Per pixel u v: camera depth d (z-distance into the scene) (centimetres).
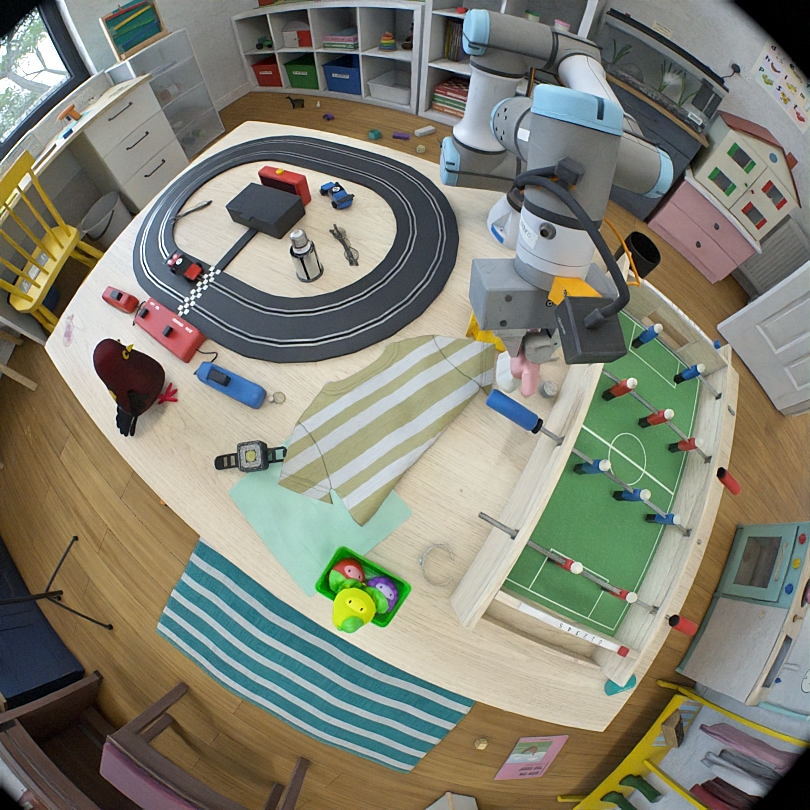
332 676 87.1
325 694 85.3
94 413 51.1
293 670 87.4
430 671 41.7
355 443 49.3
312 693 85.3
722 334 114.6
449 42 101.7
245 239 58.4
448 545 46.4
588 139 12.9
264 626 91.0
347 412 50.0
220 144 69.1
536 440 49.8
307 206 60.8
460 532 46.8
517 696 39.9
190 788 38.4
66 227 72.3
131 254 60.0
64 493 99.7
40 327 118.3
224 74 136.2
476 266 25.5
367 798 71.7
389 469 46.8
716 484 47.0
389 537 46.7
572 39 17.2
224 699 83.3
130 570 93.9
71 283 125.4
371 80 138.3
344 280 56.2
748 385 109.9
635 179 20.0
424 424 49.1
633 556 42.2
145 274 57.3
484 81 27.2
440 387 50.5
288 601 44.4
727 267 105.8
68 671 68.3
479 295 25.7
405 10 96.2
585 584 41.6
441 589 44.9
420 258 56.3
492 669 41.5
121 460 103.5
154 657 85.8
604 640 31.8
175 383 52.2
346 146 65.0
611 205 132.7
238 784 70.6
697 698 58.7
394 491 48.2
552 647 38.7
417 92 132.1
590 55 17.5
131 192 113.0
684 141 71.9
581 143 13.3
